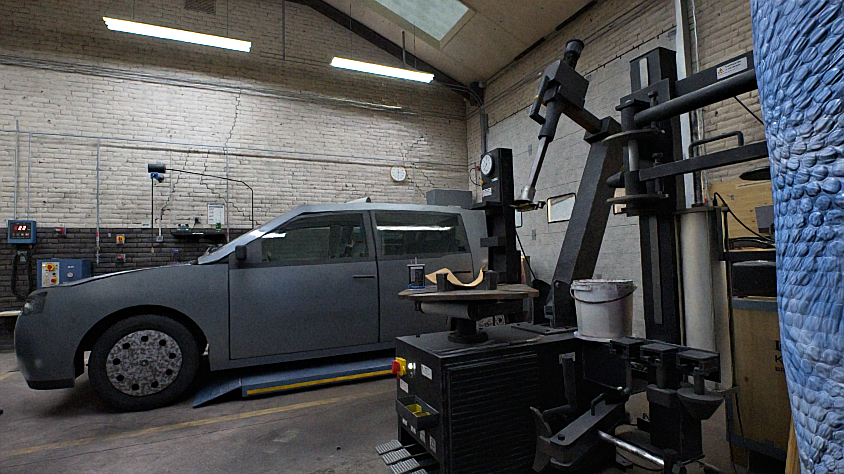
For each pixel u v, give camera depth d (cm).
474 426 140.4
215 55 571.1
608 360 154.0
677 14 372.8
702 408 113.1
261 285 283.8
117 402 246.5
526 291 148.9
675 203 136.7
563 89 191.5
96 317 242.3
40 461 188.0
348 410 246.6
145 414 247.4
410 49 661.9
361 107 659.3
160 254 530.4
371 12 605.6
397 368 168.0
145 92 532.4
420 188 696.6
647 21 412.5
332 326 303.0
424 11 588.3
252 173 584.0
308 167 618.1
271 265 289.3
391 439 204.6
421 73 602.0
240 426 226.0
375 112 669.1
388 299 322.0
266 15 603.4
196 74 559.7
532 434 150.0
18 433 221.0
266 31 602.2
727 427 171.1
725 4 344.9
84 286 242.0
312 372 294.7
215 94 568.7
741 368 166.4
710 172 359.3
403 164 685.7
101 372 244.1
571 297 184.5
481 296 143.0
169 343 259.4
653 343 134.4
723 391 125.8
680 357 118.4
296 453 192.1
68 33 500.0
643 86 148.4
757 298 168.8
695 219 131.7
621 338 142.9
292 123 611.7
